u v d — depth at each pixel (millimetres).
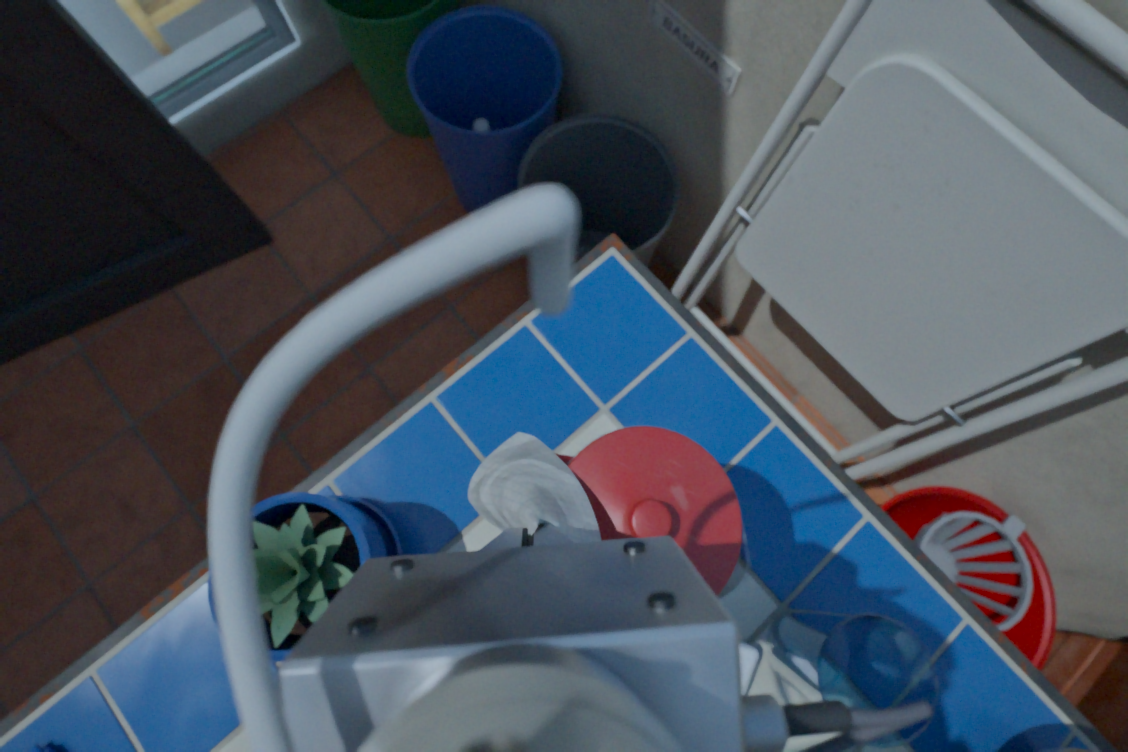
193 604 467
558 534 252
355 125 1430
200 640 460
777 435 520
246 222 1235
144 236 1160
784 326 1150
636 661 119
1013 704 465
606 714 92
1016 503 949
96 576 1133
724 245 960
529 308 550
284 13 1271
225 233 1232
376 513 471
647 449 337
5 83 813
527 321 543
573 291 552
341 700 115
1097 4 474
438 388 523
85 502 1169
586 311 546
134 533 1156
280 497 402
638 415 521
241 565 98
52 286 1151
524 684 95
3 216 977
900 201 663
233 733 444
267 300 1299
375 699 116
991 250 619
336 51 1424
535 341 537
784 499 504
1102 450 750
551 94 1171
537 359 532
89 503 1169
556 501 292
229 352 1264
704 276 1044
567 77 1182
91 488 1177
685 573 149
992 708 464
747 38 769
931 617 481
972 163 584
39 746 431
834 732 132
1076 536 889
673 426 519
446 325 1296
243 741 442
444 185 1393
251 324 1282
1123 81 492
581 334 540
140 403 1226
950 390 759
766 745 128
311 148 1411
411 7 1341
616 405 523
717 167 992
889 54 596
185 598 469
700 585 141
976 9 525
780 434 520
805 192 752
